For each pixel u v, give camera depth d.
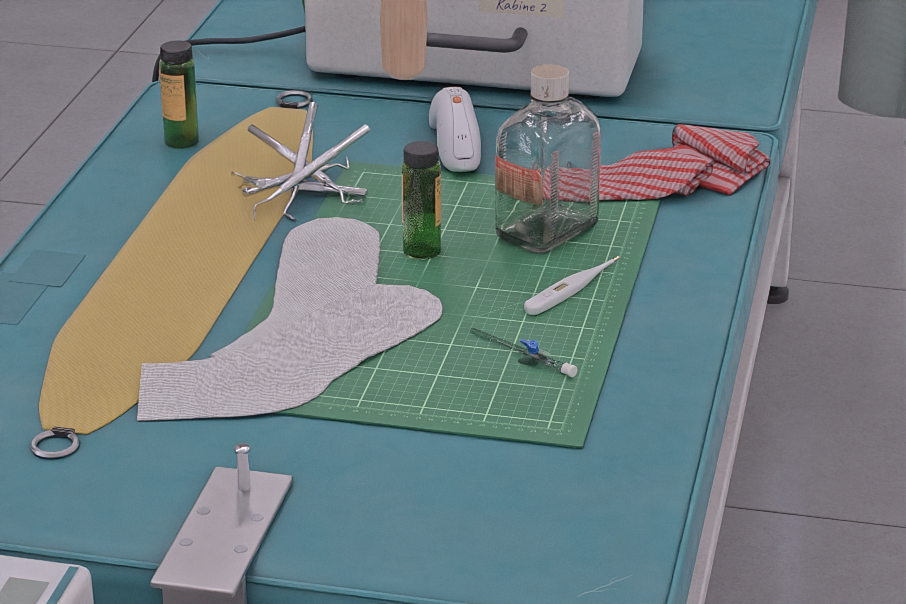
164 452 1.732
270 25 2.486
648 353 1.863
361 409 1.781
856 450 2.925
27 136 3.770
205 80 2.368
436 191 1.975
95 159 2.190
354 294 1.933
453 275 1.975
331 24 2.319
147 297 1.944
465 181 2.138
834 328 3.204
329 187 2.109
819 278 3.334
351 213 2.080
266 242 2.036
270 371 1.821
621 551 1.618
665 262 2.002
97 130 3.790
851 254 3.400
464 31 2.291
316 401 1.792
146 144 2.217
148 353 1.860
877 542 2.746
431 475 1.704
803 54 2.493
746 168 2.137
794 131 3.138
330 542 1.628
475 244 2.026
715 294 1.950
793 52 2.434
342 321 1.892
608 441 1.745
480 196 2.110
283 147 2.126
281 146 2.127
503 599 1.571
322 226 2.050
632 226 2.057
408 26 1.459
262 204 2.098
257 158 2.186
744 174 2.139
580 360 1.847
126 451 1.733
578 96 2.316
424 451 1.733
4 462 1.720
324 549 1.620
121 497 1.678
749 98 2.313
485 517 1.655
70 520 1.652
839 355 3.138
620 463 1.718
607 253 2.011
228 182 2.140
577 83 2.291
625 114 2.291
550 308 1.923
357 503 1.671
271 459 1.723
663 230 2.056
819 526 2.776
